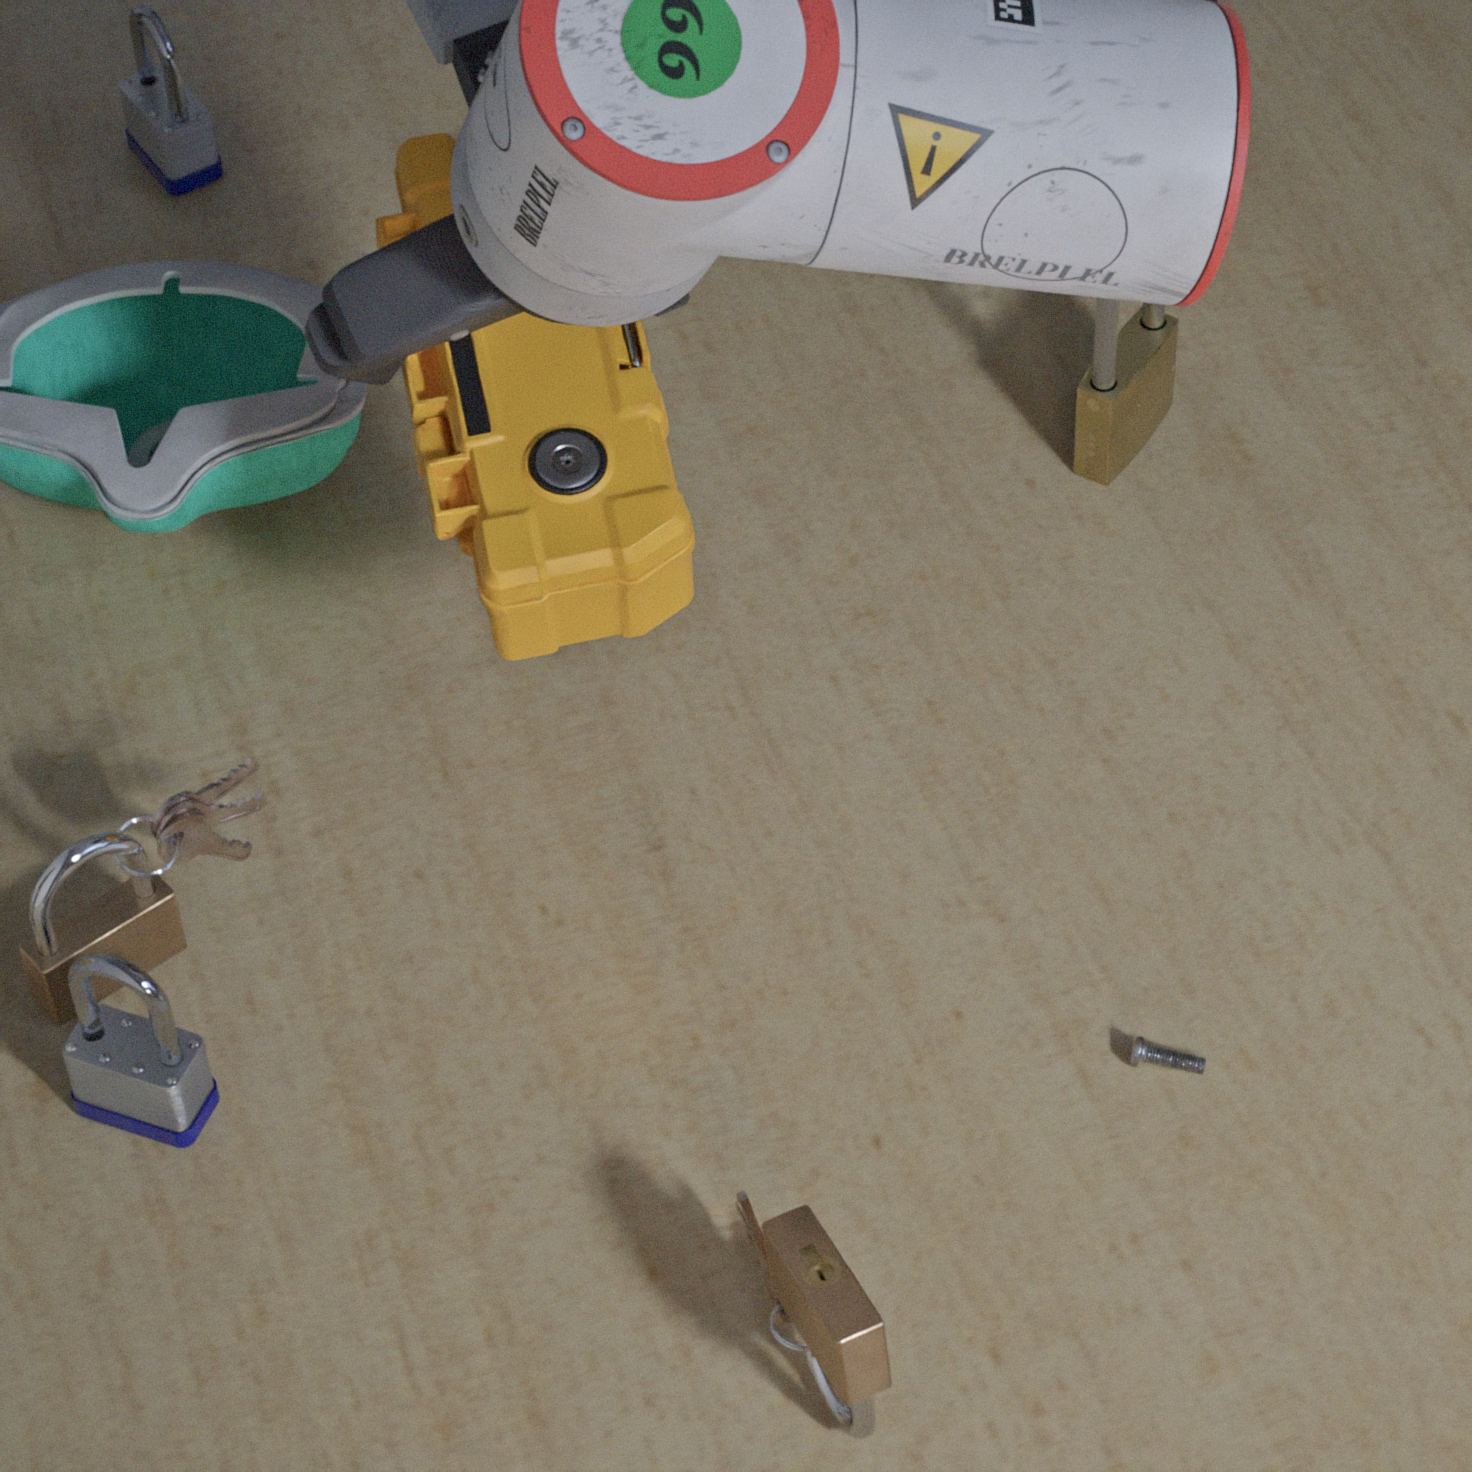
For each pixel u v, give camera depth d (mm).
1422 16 1501
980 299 1399
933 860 1220
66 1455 1084
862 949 1197
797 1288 1042
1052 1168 1138
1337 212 1424
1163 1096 1154
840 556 1313
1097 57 939
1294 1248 1116
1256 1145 1141
